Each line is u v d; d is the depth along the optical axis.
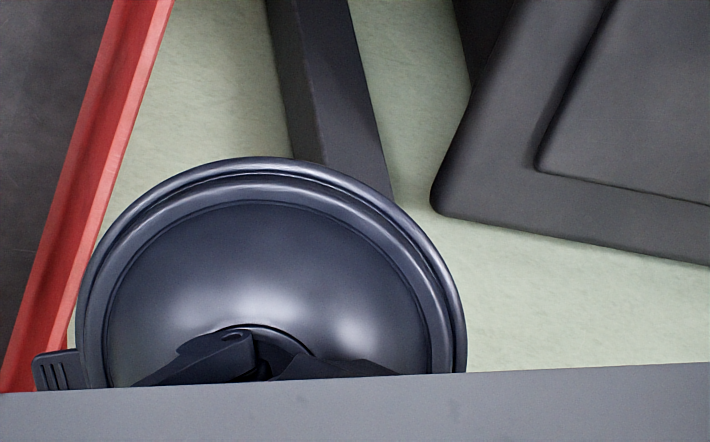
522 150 0.783
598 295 0.853
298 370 0.242
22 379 0.563
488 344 0.798
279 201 0.275
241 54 0.914
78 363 0.291
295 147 0.847
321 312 0.269
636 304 0.857
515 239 0.866
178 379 0.258
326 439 0.181
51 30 0.507
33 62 0.513
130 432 0.185
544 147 0.774
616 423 0.182
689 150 0.781
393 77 0.944
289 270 0.269
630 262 0.883
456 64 0.975
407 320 0.277
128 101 0.483
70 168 0.535
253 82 0.898
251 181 0.275
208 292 0.270
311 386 0.194
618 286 0.864
